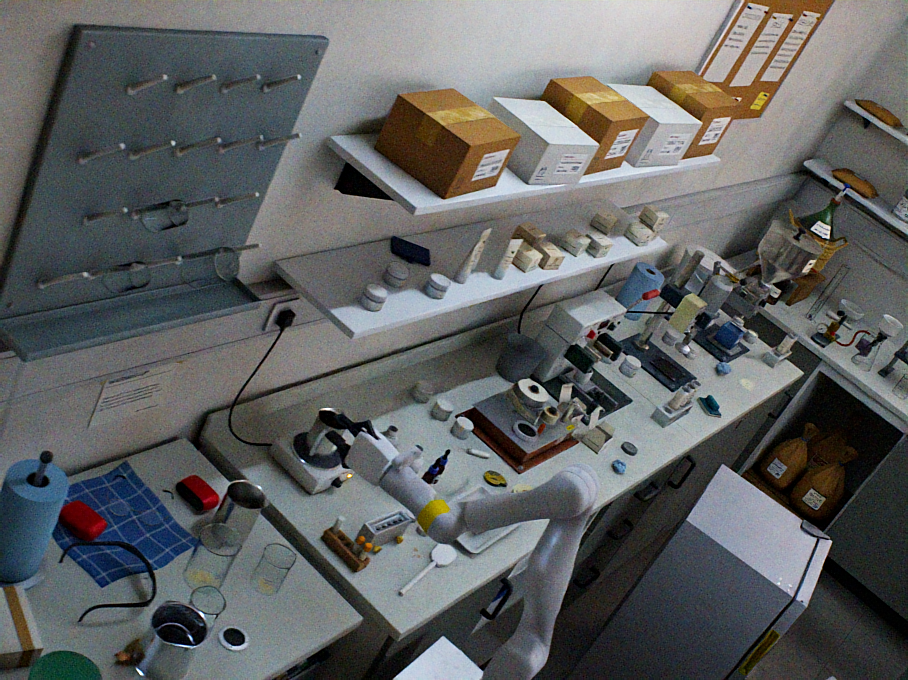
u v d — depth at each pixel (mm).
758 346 5008
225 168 2302
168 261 2229
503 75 2951
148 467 2731
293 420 3126
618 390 4075
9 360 2147
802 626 5095
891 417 5205
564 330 3788
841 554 5432
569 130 2921
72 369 2309
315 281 2702
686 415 4180
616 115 3034
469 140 2482
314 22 2254
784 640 4948
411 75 2632
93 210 2092
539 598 2392
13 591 2217
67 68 1844
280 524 2818
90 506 2550
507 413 3520
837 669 4949
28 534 2216
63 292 2175
